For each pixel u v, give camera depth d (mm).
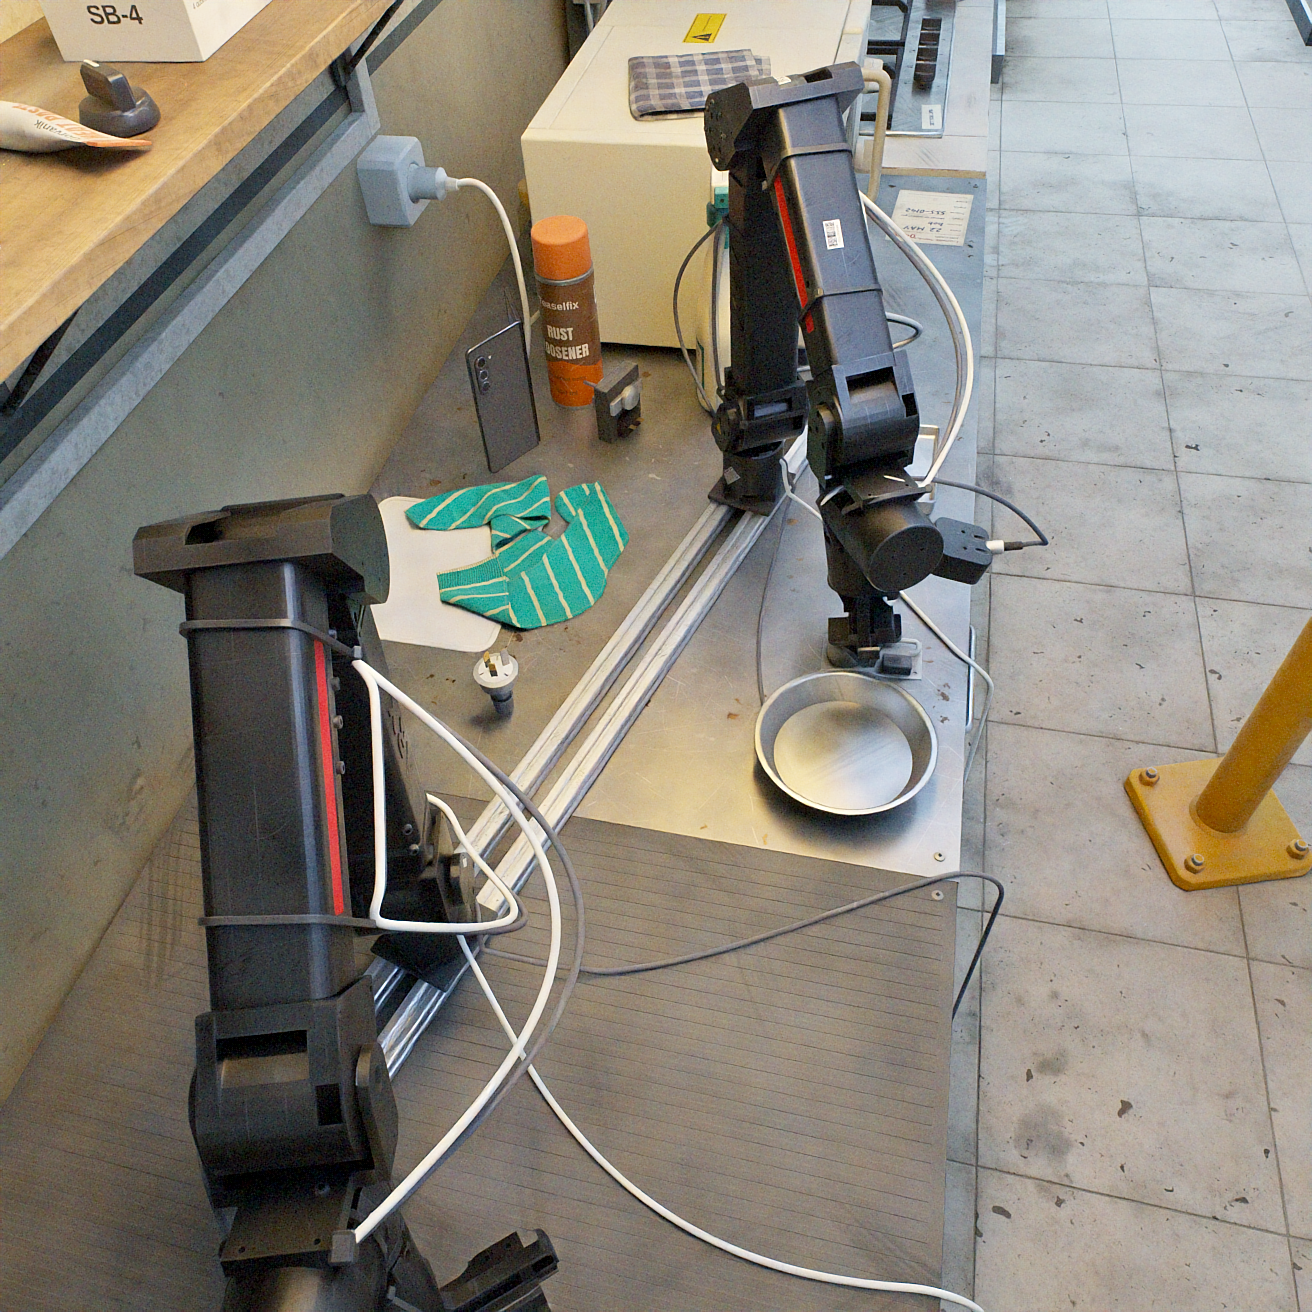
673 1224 683
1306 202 3178
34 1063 781
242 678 450
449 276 1359
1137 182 3326
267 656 451
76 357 751
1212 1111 1529
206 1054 427
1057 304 2910
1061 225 3184
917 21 1973
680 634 989
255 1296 411
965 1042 1617
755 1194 691
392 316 1219
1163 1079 1562
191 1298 673
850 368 765
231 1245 424
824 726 919
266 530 515
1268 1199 1451
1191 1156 1492
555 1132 724
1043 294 2947
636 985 790
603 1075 748
